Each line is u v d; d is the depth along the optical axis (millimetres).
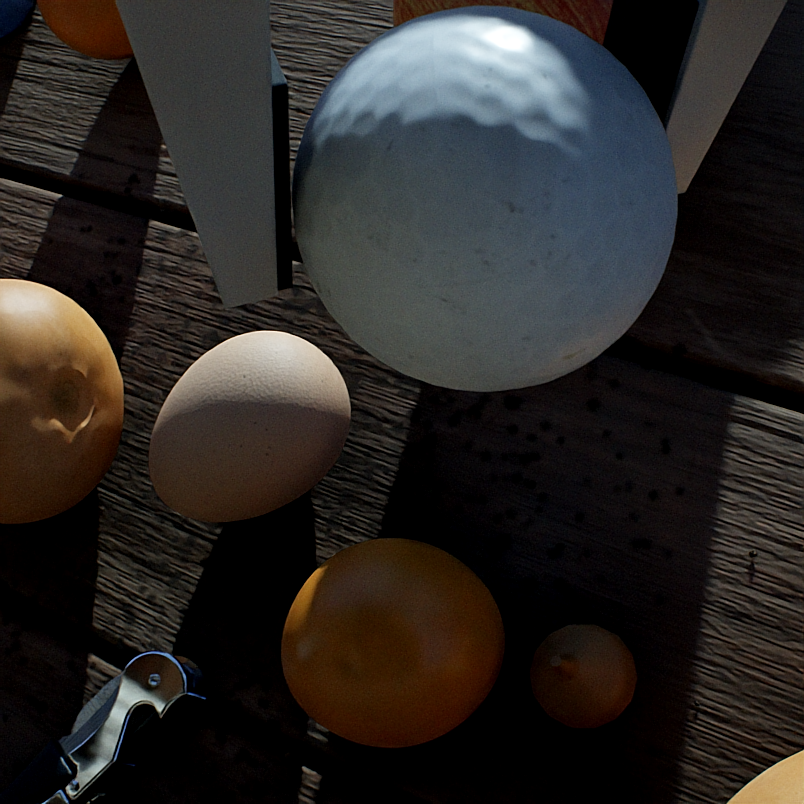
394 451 333
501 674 303
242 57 110
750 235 316
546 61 120
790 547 287
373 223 121
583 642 272
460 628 268
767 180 319
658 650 291
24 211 412
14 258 406
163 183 393
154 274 382
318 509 335
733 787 274
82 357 331
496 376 130
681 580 294
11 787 328
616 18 141
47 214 407
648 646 292
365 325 129
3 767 346
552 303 122
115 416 343
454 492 323
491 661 274
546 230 118
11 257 407
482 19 124
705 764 278
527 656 302
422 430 332
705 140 147
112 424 341
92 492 364
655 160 125
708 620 289
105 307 385
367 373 343
